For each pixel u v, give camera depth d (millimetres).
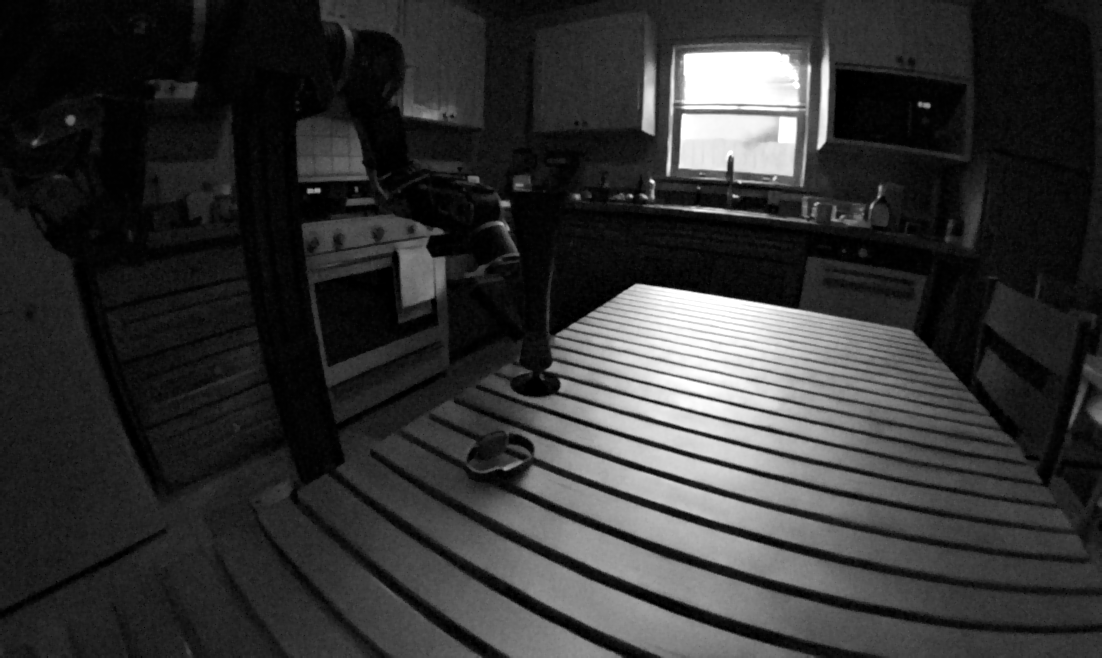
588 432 411
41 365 519
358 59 431
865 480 307
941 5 1075
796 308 1781
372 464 342
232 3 278
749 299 1841
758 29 1888
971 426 360
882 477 311
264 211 391
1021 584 147
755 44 1951
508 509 301
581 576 239
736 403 466
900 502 270
